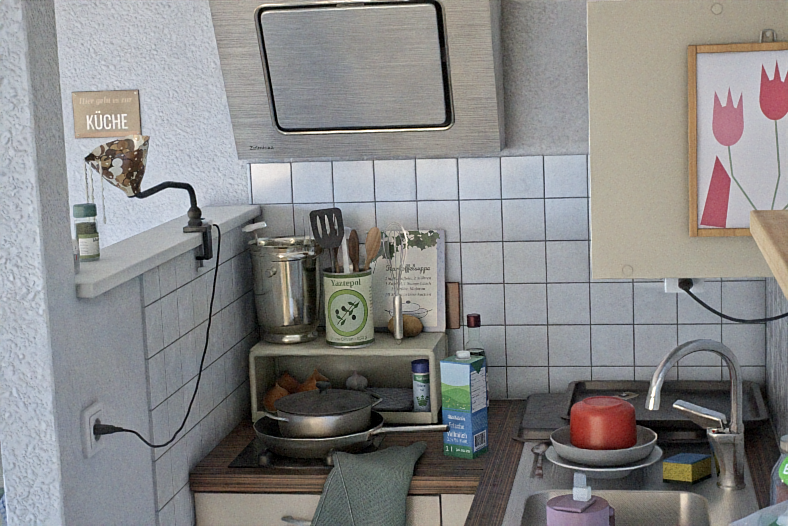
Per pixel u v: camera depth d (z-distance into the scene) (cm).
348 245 321.4
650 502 272.9
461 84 316.3
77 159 354.8
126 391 264.5
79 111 352.4
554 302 340.1
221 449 313.3
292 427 304.4
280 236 344.5
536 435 309.2
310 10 309.9
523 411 326.3
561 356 341.9
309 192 345.7
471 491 287.4
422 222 342.3
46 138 230.5
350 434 304.4
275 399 332.1
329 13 309.6
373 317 342.8
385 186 342.4
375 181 342.6
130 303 267.2
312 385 336.3
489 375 345.5
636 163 161.3
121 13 347.2
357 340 326.8
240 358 336.6
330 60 315.8
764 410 306.8
